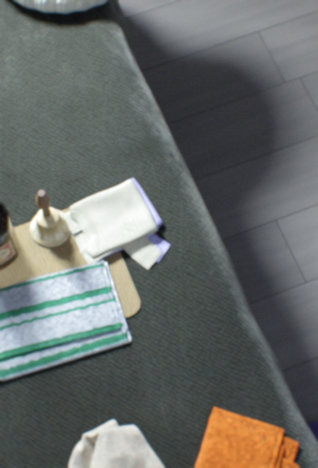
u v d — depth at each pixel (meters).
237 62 2.769
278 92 2.725
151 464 1.697
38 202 1.760
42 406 1.745
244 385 1.753
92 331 1.784
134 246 1.865
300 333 2.425
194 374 1.767
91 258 1.853
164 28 2.822
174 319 1.811
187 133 2.672
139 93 2.024
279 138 2.662
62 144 1.973
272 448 1.689
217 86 2.735
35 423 1.732
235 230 2.546
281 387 1.766
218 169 2.623
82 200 1.884
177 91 2.730
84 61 2.056
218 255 1.872
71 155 1.962
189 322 1.808
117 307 1.807
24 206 1.915
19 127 1.992
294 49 2.786
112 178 1.939
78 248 1.872
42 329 1.786
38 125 1.993
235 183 2.605
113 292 1.820
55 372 1.771
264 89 2.729
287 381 2.373
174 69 2.761
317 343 2.413
